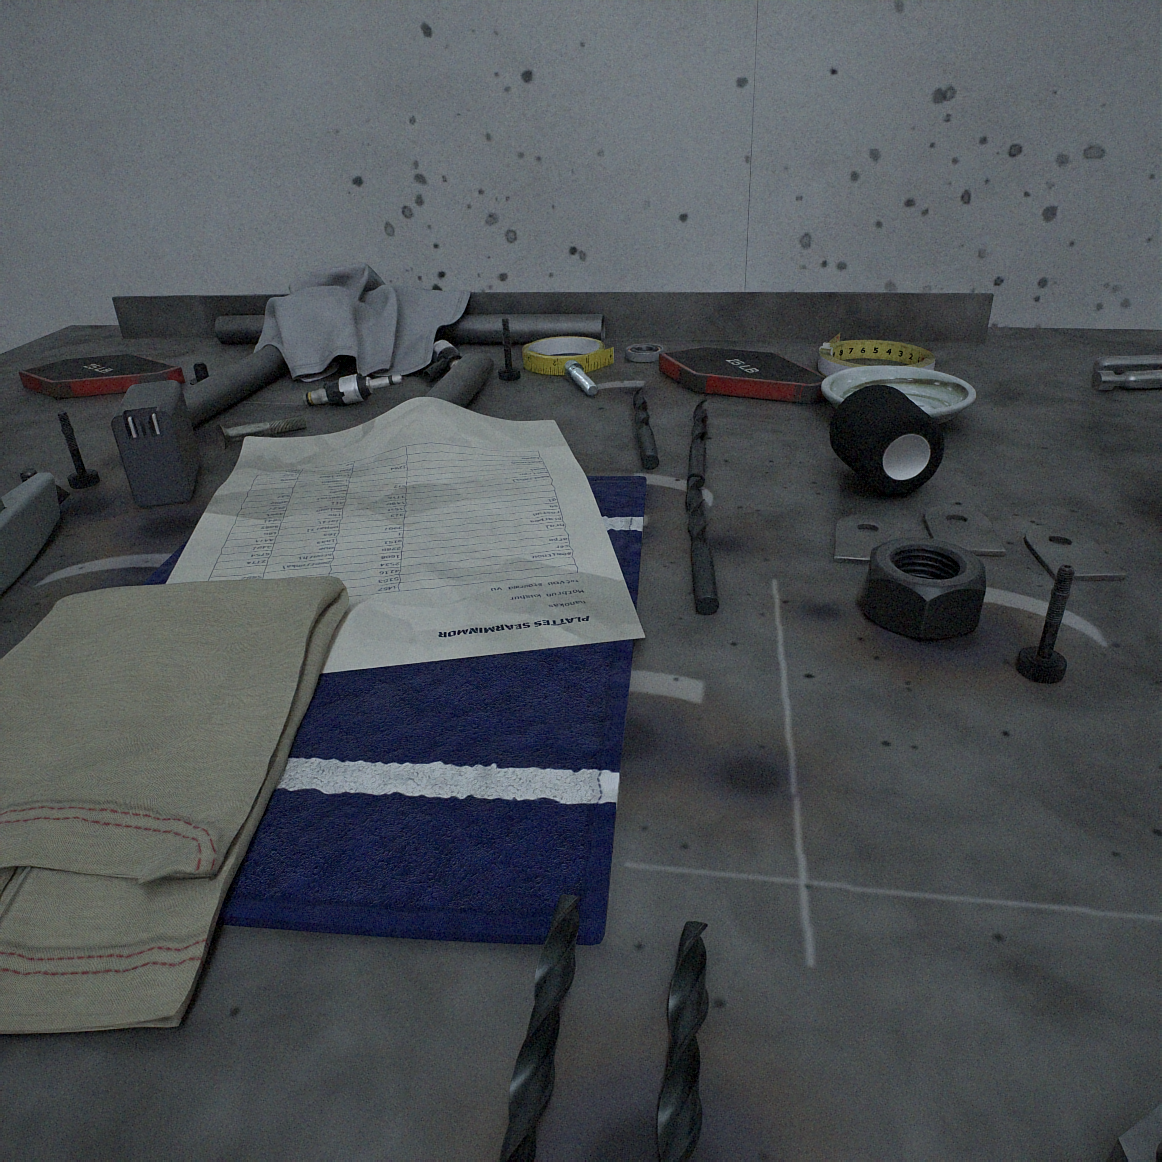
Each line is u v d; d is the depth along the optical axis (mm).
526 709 334
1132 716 322
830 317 751
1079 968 234
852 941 245
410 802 293
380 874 267
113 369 723
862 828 281
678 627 386
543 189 808
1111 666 349
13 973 238
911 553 390
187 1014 233
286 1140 204
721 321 768
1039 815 283
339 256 870
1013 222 757
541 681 349
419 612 395
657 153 778
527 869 267
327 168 830
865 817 285
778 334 765
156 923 249
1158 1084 206
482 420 594
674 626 387
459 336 785
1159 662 350
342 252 868
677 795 298
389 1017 231
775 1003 230
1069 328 771
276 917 255
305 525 476
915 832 279
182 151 844
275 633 361
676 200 794
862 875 265
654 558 440
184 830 271
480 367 665
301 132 818
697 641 376
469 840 278
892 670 353
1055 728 319
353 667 361
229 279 901
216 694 331
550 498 493
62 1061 223
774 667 358
